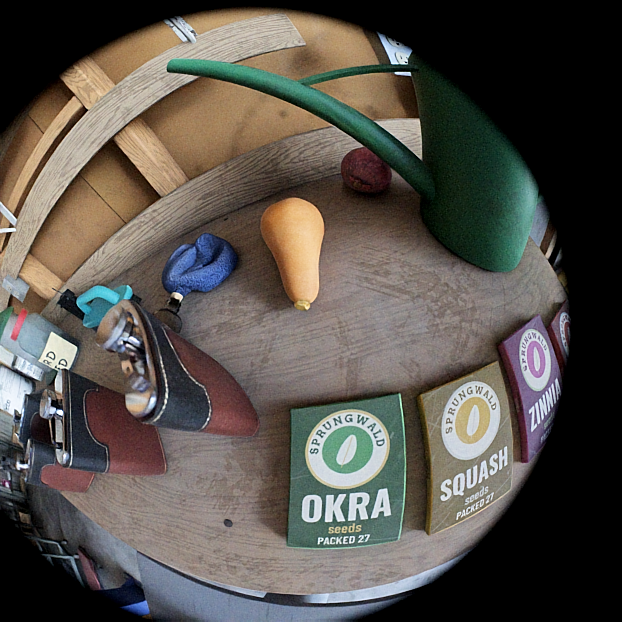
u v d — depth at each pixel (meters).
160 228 0.379
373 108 0.240
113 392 0.189
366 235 0.217
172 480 0.169
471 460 0.071
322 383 0.165
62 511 1.130
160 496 0.162
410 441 0.112
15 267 0.351
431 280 0.159
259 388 0.185
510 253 0.092
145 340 0.100
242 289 0.253
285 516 0.119
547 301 0.065
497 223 0.085
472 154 0.063
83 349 0.384
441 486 0.074
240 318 0.233
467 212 0.108
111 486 0.188
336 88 0.218
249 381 0.193
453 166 0.091
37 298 0.617
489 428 0.073
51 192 0.242
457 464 0.076
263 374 0.190
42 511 1.237
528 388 0.059
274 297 0.228
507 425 0.062
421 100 0.069
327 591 0.061
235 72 0.088
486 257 0.118
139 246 0.406
